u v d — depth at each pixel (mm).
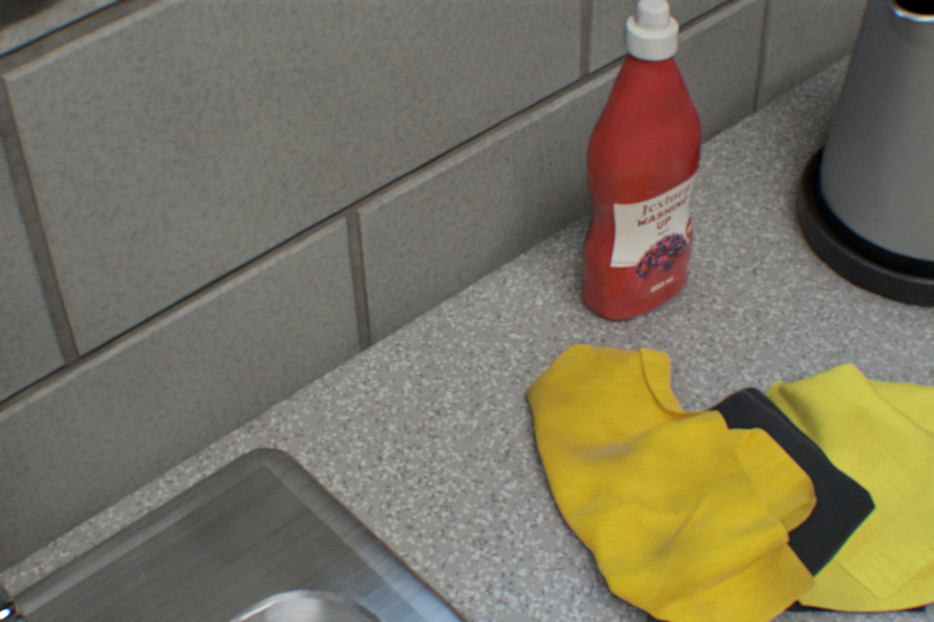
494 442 889
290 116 815
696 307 968
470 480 867
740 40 1087
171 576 818
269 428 902
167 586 813
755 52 1111
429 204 940
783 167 1075
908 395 890
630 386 903
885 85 896
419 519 847
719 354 936
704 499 823
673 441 848
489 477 869
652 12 822
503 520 845
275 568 821
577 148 1018
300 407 915
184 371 867
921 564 793
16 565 828
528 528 840
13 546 842
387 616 795
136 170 759
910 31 852
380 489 865
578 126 1005
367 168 882
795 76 1172
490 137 952
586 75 989
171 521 847
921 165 907
